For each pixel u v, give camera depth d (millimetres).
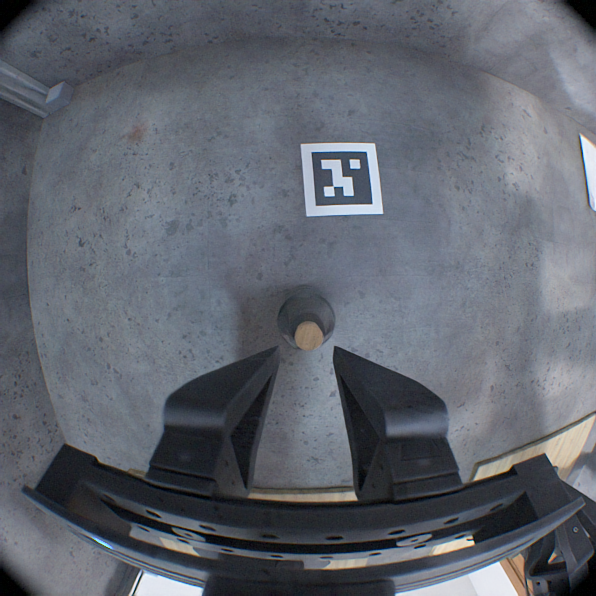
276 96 219
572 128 212
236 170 230
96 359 257
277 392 263
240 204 235
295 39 206
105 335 253
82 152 221
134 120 218
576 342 262
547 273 246
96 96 209
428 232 240
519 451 277
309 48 208
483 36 145
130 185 230
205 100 218
